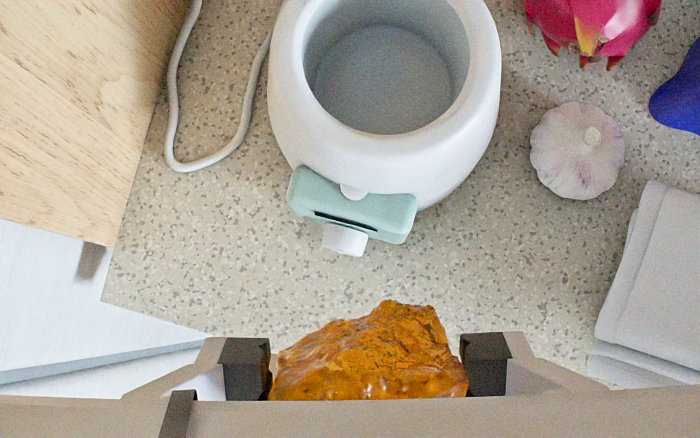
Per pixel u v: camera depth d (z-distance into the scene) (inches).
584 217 18.88
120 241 19.17
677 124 18.84
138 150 19.11
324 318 18.83
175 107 19.20
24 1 11.54
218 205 19.18
